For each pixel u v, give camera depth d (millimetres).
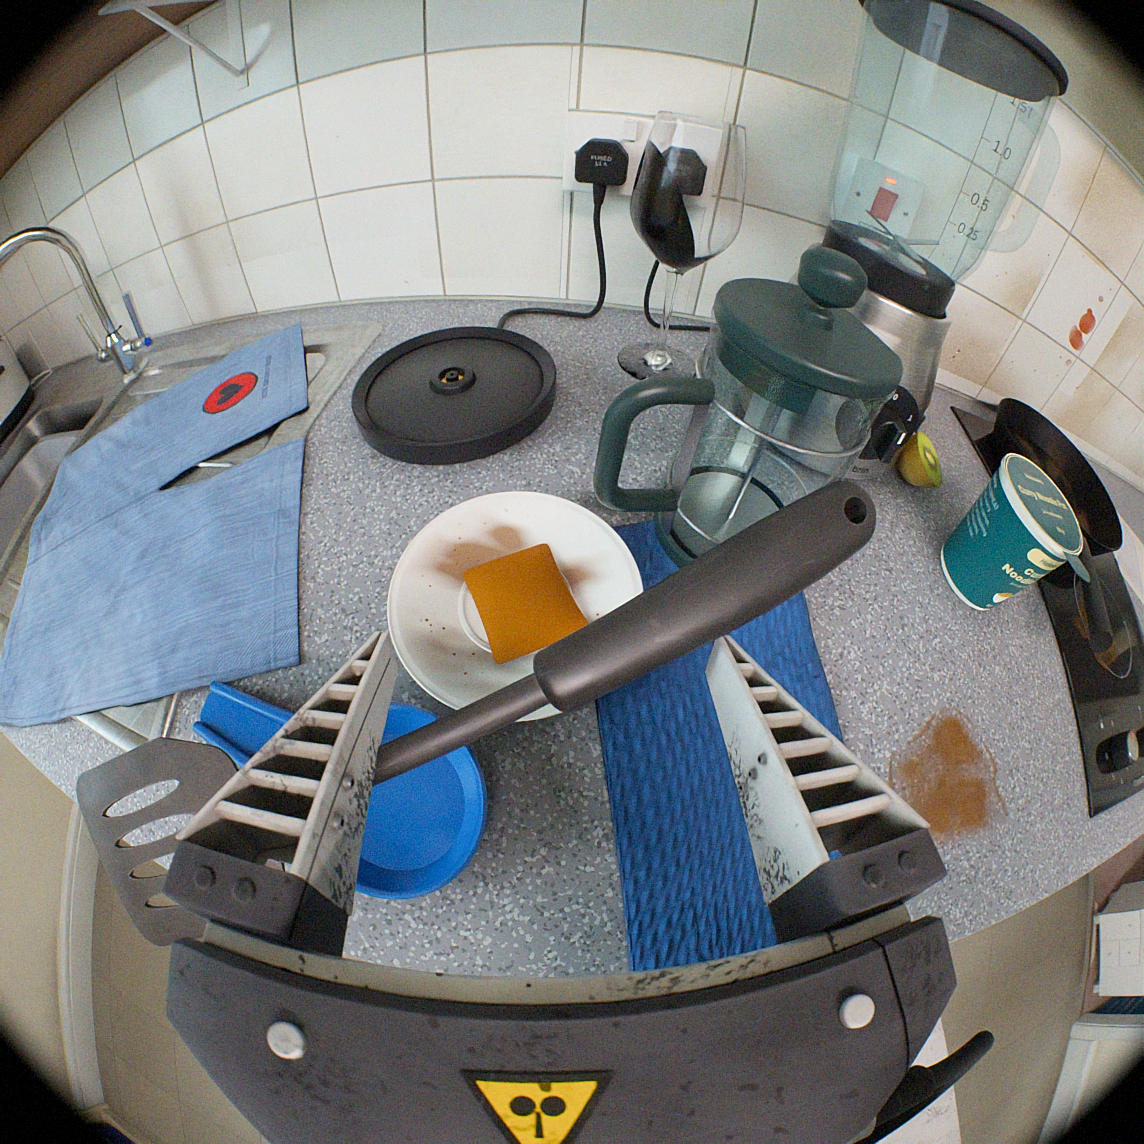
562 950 175
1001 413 431
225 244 394
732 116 285
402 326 456
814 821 73
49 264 303
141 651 230
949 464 396
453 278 474
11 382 354
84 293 383
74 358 494
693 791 221
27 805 472
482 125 314
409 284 479
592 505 324
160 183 285
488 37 228
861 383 149
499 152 341
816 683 256
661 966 168
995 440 413
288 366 413
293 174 334
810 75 225
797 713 100
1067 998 444
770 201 356
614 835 209
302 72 226
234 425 360
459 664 243
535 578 271
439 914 180
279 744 80
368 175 352
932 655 272
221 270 426
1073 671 258
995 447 413
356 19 187
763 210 367
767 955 57
